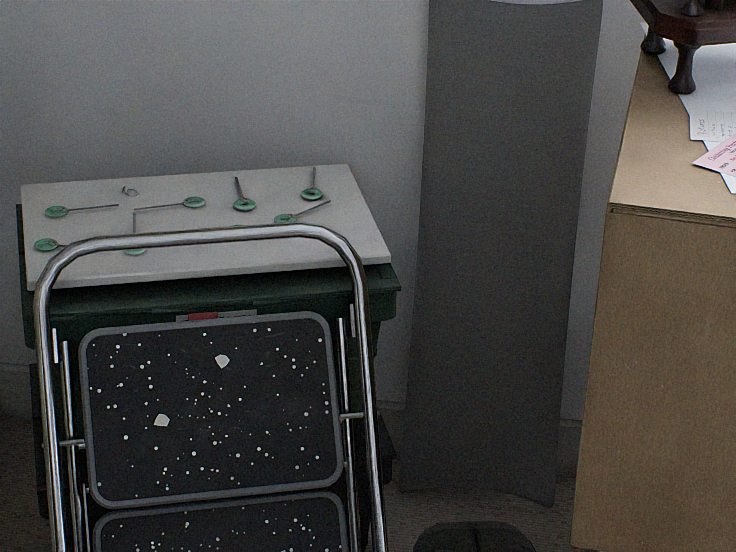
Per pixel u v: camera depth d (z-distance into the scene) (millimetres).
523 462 2866
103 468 2319
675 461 2089
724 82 2282
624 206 1940
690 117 2169
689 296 1976
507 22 2627
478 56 2642
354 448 2440
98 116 2837
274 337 2390
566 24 2610
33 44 2788
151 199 2595
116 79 2798
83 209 2546
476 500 2969
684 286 1971
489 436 2849
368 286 2444
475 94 2656
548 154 2662
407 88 2732
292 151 2817
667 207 1933
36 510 2906
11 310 3054
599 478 2127
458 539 2681
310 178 2680
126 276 2378
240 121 2803
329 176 2689
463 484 2909
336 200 2611
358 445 2600
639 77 2294
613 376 2051
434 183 2716
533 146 2659
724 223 1921
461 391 2816
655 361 2027
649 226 1944
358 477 2586
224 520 2373
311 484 2374
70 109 2838
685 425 2061
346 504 2634
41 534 2847
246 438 2363
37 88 2827
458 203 2707
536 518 2926
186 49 2754
